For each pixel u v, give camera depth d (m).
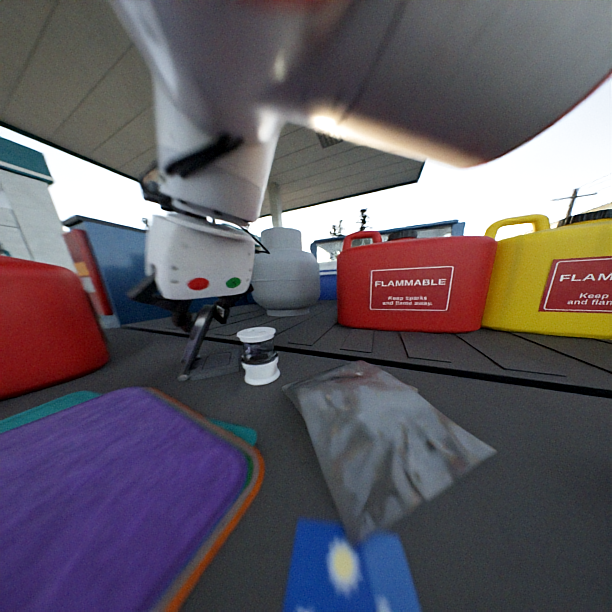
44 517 0.091
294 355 0.311
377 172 3.876
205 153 0.106
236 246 0.179
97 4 1.486
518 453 0.125
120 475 0.111
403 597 0.069
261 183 0.144
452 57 0.056
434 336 0.400
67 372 0.237
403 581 0.073
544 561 0.077
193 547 0.079
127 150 3.044
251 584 0.073
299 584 0.073
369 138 0.088
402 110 0.070
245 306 1.138
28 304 0.209
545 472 0.112
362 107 0.069
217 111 0.078
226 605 0.069
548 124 0.082
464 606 0.067
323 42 0.050
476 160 0.102
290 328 0.518
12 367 0.203
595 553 0.079
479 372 0.240
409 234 0.445
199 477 0.108
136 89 2.124
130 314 0.677
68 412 0.171
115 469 0.115
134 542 0.081
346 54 0.053
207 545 0.082
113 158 3.217
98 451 0.128
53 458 0.124
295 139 2.928
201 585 0.074
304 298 0.664
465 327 0.394
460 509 0.095
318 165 3.586
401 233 0.451
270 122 0.090
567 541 0.082
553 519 0.090
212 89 0.064
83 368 0.251
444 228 2.002
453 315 0.391
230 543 0.085
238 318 0.696
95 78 2.002
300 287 0.643
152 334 0.490
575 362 0.258
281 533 0.088
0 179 1.116
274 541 0.085
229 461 0.117
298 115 0.075
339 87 0.062
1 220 1.125
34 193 1.226
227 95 0.066
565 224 0.388
